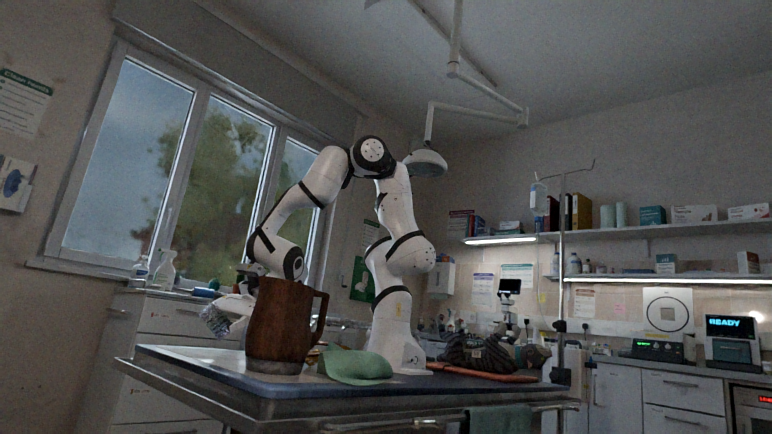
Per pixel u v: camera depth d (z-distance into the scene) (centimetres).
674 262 274.5
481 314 369.7
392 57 320.6
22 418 194.1
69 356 209.0
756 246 262.0
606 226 310.1
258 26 306.0
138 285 216.1
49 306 204.9
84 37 225.9
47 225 214.6
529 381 144.8
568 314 324.5
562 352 167.0
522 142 396.1
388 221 125.5
